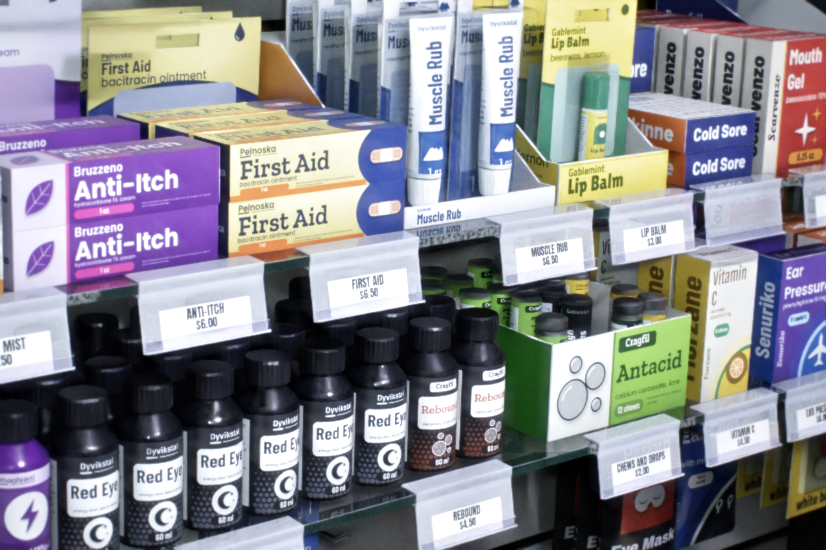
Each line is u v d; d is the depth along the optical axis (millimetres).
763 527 1797
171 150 917
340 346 1026
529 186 1116
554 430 1148
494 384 1101
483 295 1199
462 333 1098
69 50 1022
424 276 1265
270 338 1048
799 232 1352
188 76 1079
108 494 934
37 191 869
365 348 1045
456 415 1091
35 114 1019
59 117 1029
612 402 1179
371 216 1008
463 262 1455
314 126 999
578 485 1556
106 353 1062
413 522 1481
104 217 897
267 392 998
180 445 960
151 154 907
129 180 902
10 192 861
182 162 920
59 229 882
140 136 1000
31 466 901
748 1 1447
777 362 1281
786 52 1217
